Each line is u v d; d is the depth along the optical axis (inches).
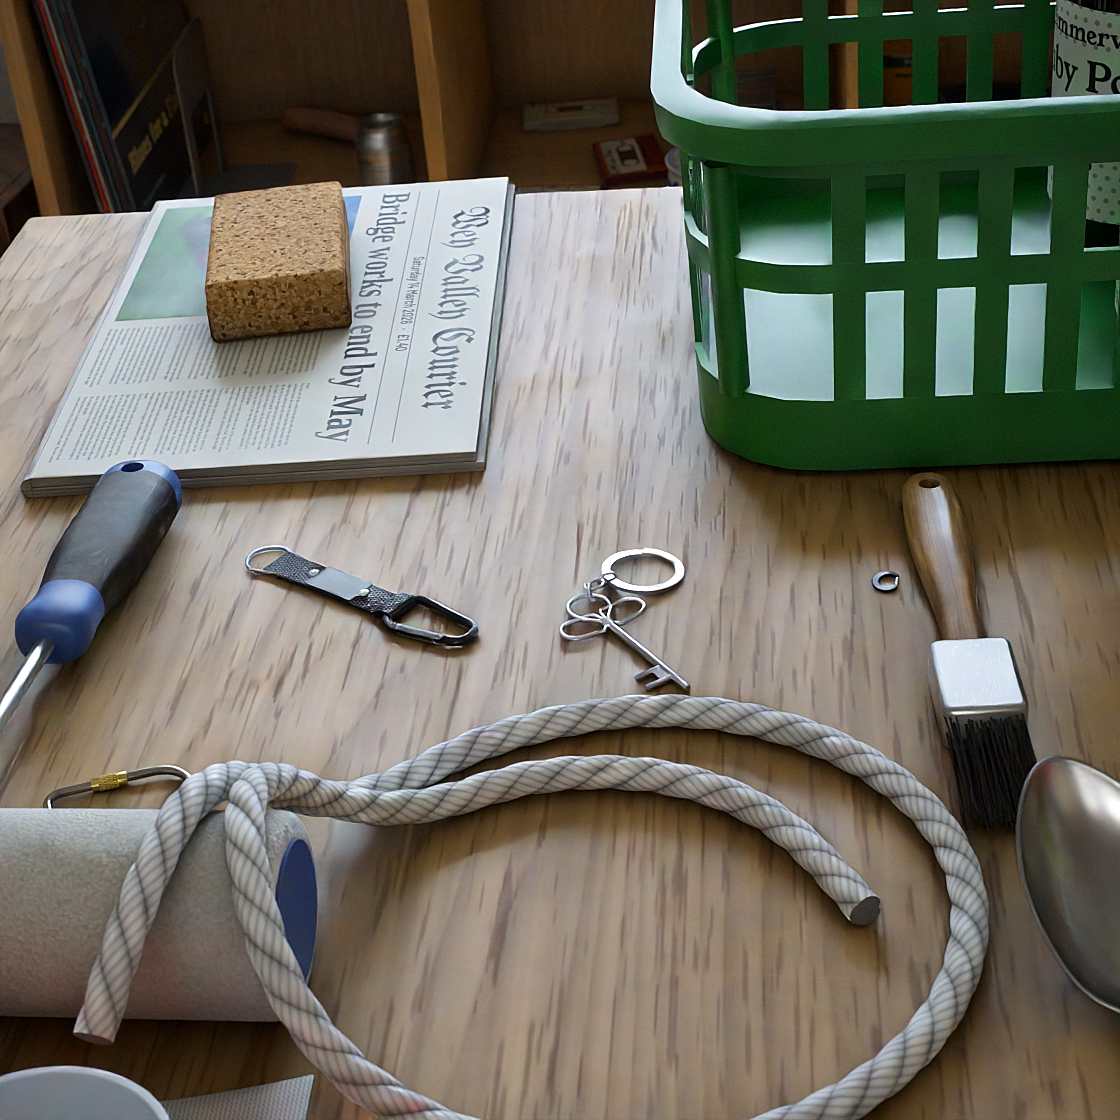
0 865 22.36
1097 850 23.13
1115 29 34.31
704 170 29.91
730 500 31.74
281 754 27.27
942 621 27.78
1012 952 23.09
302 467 33.21
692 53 37.38
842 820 25.22
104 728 28.09
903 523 30.78
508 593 30.07
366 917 24.45
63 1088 19.93
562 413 34.54
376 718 27.77
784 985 22.95
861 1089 21.07
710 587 29.77
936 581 28.40
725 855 24.86
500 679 28.29
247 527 32.26
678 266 39.04
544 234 40.82
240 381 35.72
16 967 22.21
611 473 32.73
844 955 23.26
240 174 84.81
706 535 30.95
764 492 31.86
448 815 25.62
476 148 82.72
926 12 38.99
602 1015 22.79
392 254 39.73
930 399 31.15
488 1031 22.73
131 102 79.23
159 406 35.18
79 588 29.11
